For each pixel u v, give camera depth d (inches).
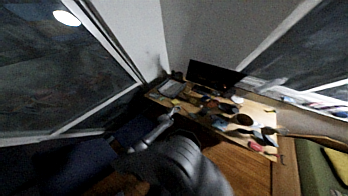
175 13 22.04
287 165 36.77
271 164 42.25
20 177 38.03
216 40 22.89
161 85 36.63
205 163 7.07
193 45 27.48
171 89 35.42
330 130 30.43
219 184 5.83
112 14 16.19
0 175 38.36
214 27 20.60
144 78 35.46
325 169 30.25
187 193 5.25
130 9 17.87
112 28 17.43
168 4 21.07
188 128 53.35
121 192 34.43
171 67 44.67
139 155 10.93
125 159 12.62
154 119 56.96
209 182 5.62
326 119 27.44
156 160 6.60
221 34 21.15
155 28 25.19
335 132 30.13
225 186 5.91
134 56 25.31
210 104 30.56
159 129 20.47
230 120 28.16
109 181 37.59
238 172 40.13
